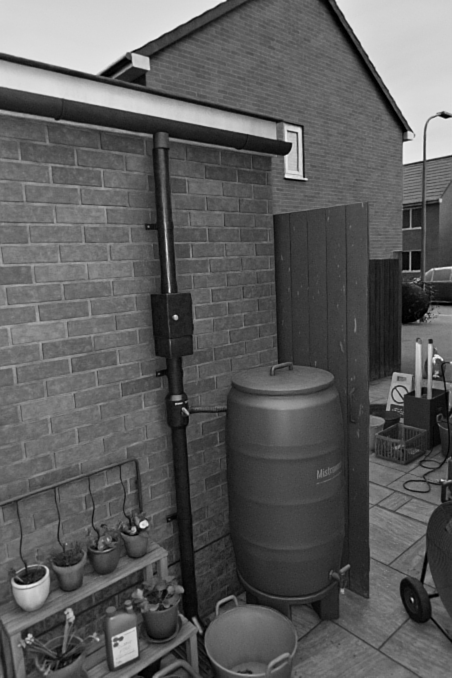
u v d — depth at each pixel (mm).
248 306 2555
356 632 2380
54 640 1742
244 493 2168
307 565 2138
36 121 1765
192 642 1968
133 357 2118
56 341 1883
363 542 2542
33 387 1838
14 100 1596
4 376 1764
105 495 2083
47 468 1902
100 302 1991
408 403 4638
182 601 2364
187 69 7525
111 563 1918
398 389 5108
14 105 1610
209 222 2333
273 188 9008
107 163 1958
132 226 2062
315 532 2122
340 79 10039
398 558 2947
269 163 2567
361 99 10579
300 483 2069
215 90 7920
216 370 2445
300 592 2174
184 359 2305
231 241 2441
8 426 1792
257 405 2077
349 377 2458
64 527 1971
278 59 8807
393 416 5001
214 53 7842
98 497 2061
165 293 2101
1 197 1706
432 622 2420
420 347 4510
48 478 1909
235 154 2405
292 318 2675
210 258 2360
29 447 1847
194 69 7612
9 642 1678
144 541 2026
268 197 2585
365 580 2568
